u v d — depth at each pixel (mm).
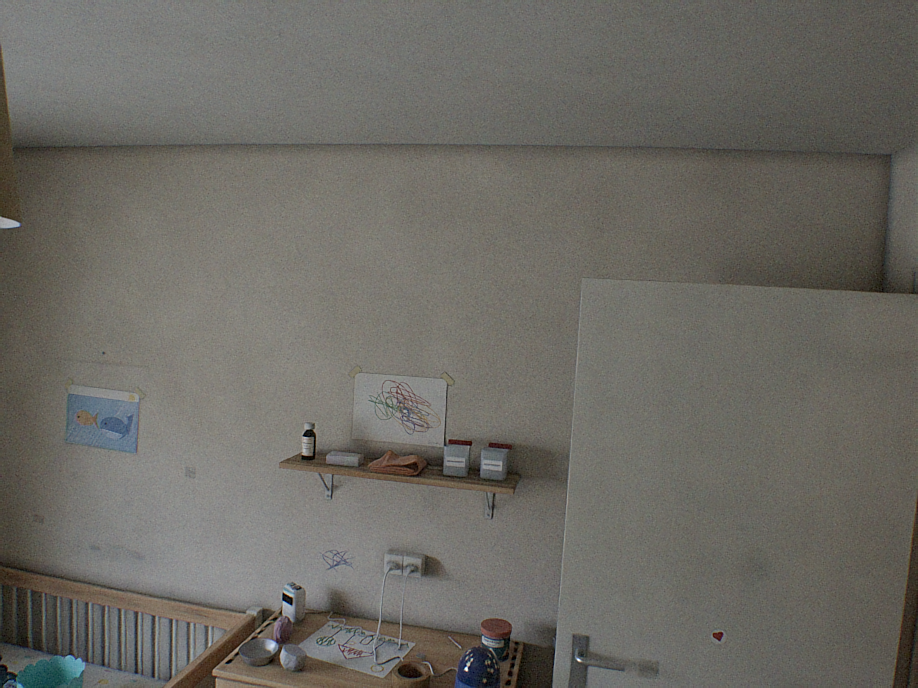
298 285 2074
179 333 2163
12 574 2281
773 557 1534
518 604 1970
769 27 1057
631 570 1612
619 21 1082
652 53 1203
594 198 1888
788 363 1515
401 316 2011
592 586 1635
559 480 1934
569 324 1914
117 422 2218
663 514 1591
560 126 1713
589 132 1750
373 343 2032
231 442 2138
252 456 2125
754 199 1803
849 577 1496
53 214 2247
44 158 2249
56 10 1134
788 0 962
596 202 1887
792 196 1783
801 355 1508
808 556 1516
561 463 1931
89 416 2239
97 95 1635
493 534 1978
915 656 1503
